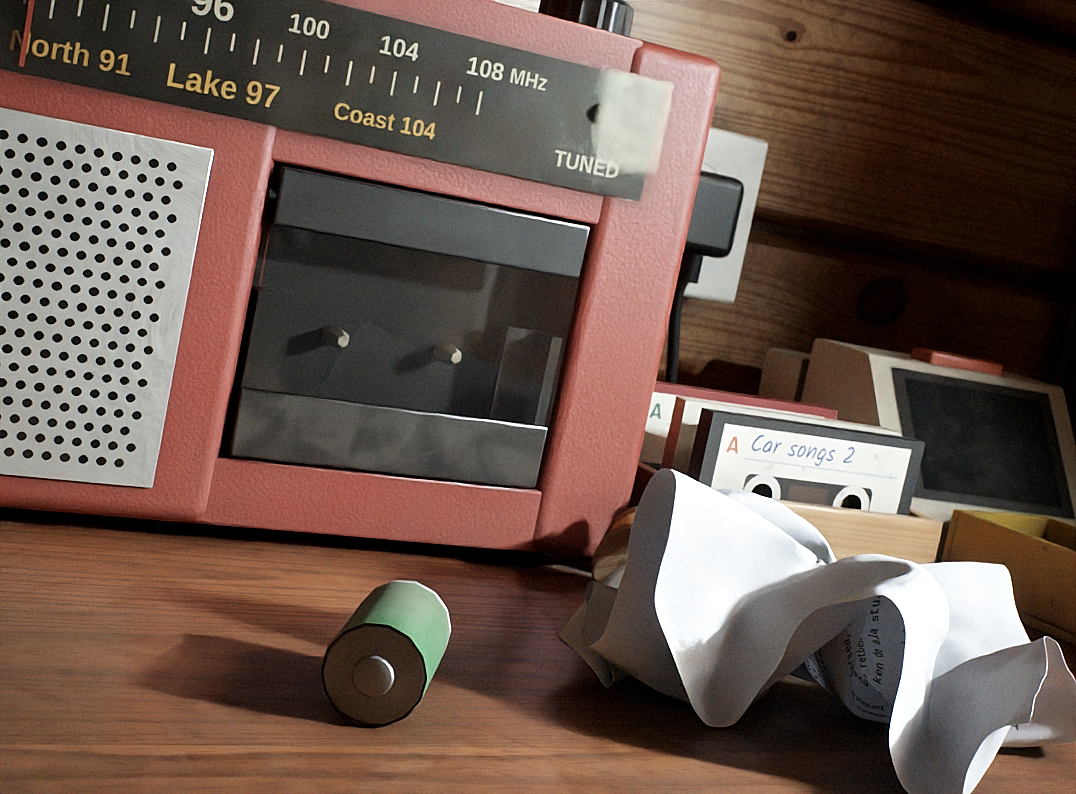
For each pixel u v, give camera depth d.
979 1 0.923
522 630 0.522
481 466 0.583
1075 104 0.965
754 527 0.481
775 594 0.484
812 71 0.872
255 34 0.519
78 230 0.505
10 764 0.342
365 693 0.403
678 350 0.808
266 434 0.546
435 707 0.432
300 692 0.422
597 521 0.611
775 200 0.877
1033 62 0.943
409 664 0.403
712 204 0.790
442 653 0.441
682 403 0.635
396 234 0.552
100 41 0.498
